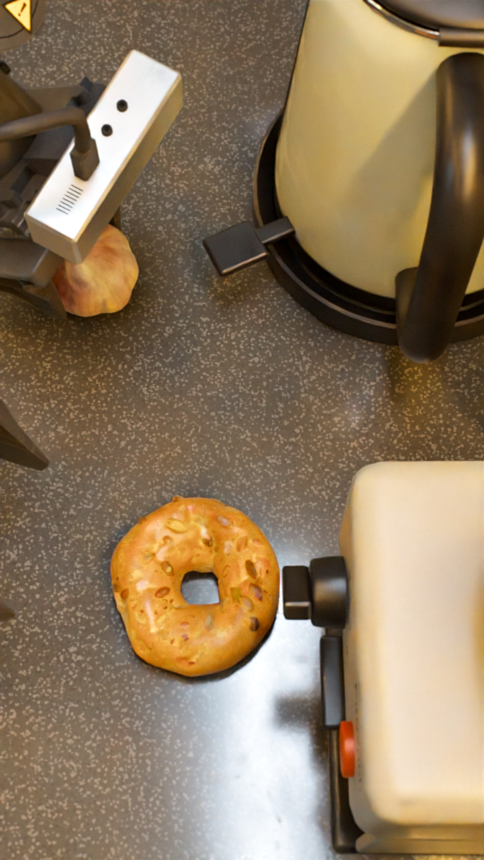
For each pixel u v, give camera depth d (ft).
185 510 1.968
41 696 1.945
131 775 1.898
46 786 1.893
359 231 1.969
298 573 1.531
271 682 1.950
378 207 1.898
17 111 1.795
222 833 1.864
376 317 2.125
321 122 1.853
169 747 1.913
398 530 1.413
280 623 1.987
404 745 1.321
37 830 1.869
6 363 2.171
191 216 2.285
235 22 2.455
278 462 2.095
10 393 2.148
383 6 1.592
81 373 2.162
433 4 1.563
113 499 2.071
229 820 1.871
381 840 1.539
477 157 1.533
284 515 2.058
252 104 2.381
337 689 1.685
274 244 2.179
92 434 2.117
